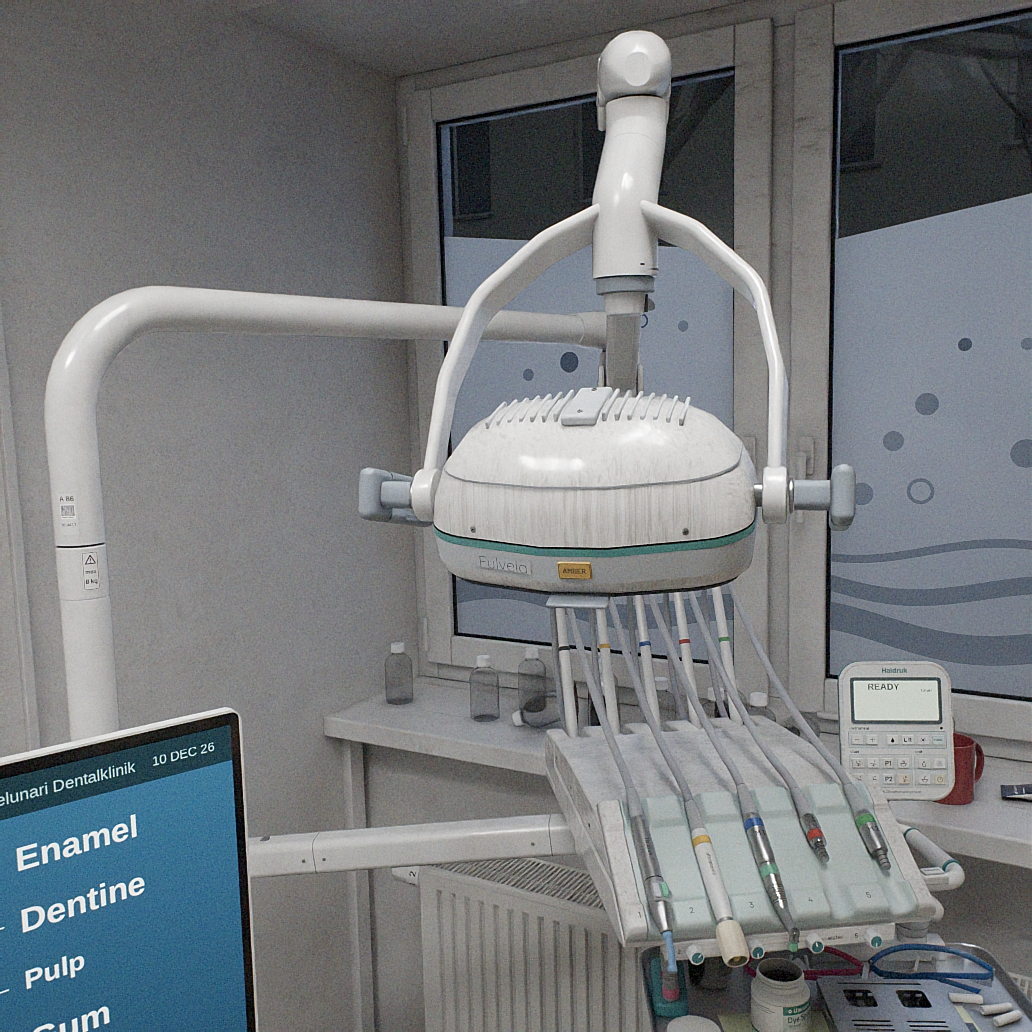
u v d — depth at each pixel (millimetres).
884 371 1937
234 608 2033
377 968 2451
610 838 1191
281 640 2150
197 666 1959
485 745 2059
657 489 707
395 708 2308
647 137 911
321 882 2291
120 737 694
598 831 1232
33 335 1645
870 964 1336
